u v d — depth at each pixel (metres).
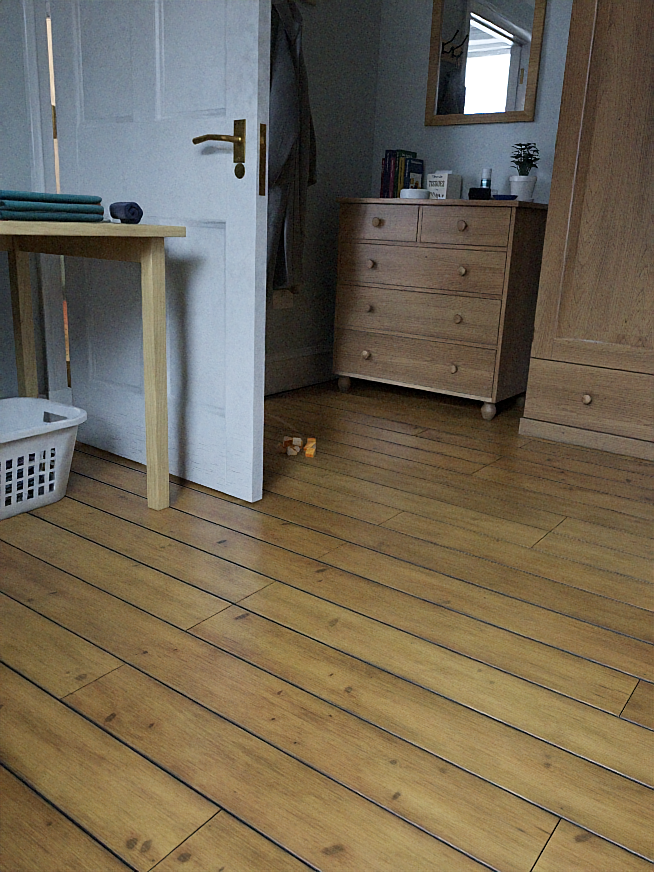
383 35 3.678
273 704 1.276
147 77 2.085
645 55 2.501
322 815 1.042
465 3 3.388
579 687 1.360
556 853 0.995
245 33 1.839
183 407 2.268
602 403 2.820
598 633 1.547
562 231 2.779
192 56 1.985
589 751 1.193
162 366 1.997
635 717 1.282
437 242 3.194
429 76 3.544
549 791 1.104
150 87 2.085
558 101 3.251
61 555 1.796
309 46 3.292
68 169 2.393
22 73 2.275
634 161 2.587
